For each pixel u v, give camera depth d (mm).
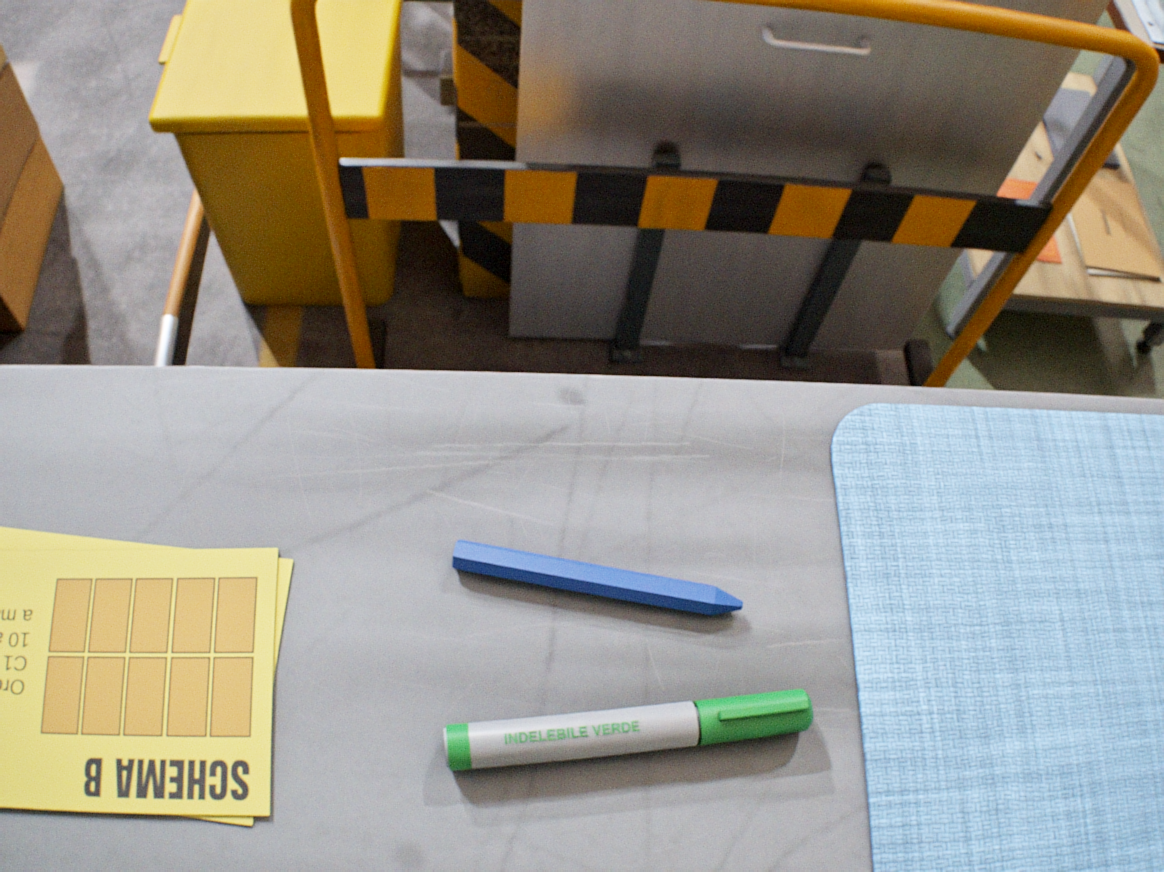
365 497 415
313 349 1965
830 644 402
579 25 1312
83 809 348
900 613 407
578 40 1336
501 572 397
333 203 1443
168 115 1487
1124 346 2128
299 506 411
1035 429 451
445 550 408
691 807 370
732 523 422
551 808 366
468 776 369
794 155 1540
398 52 1814
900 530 424
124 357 1927
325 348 1968
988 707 392
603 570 398
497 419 435
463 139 1631
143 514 404
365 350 1809
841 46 1306
